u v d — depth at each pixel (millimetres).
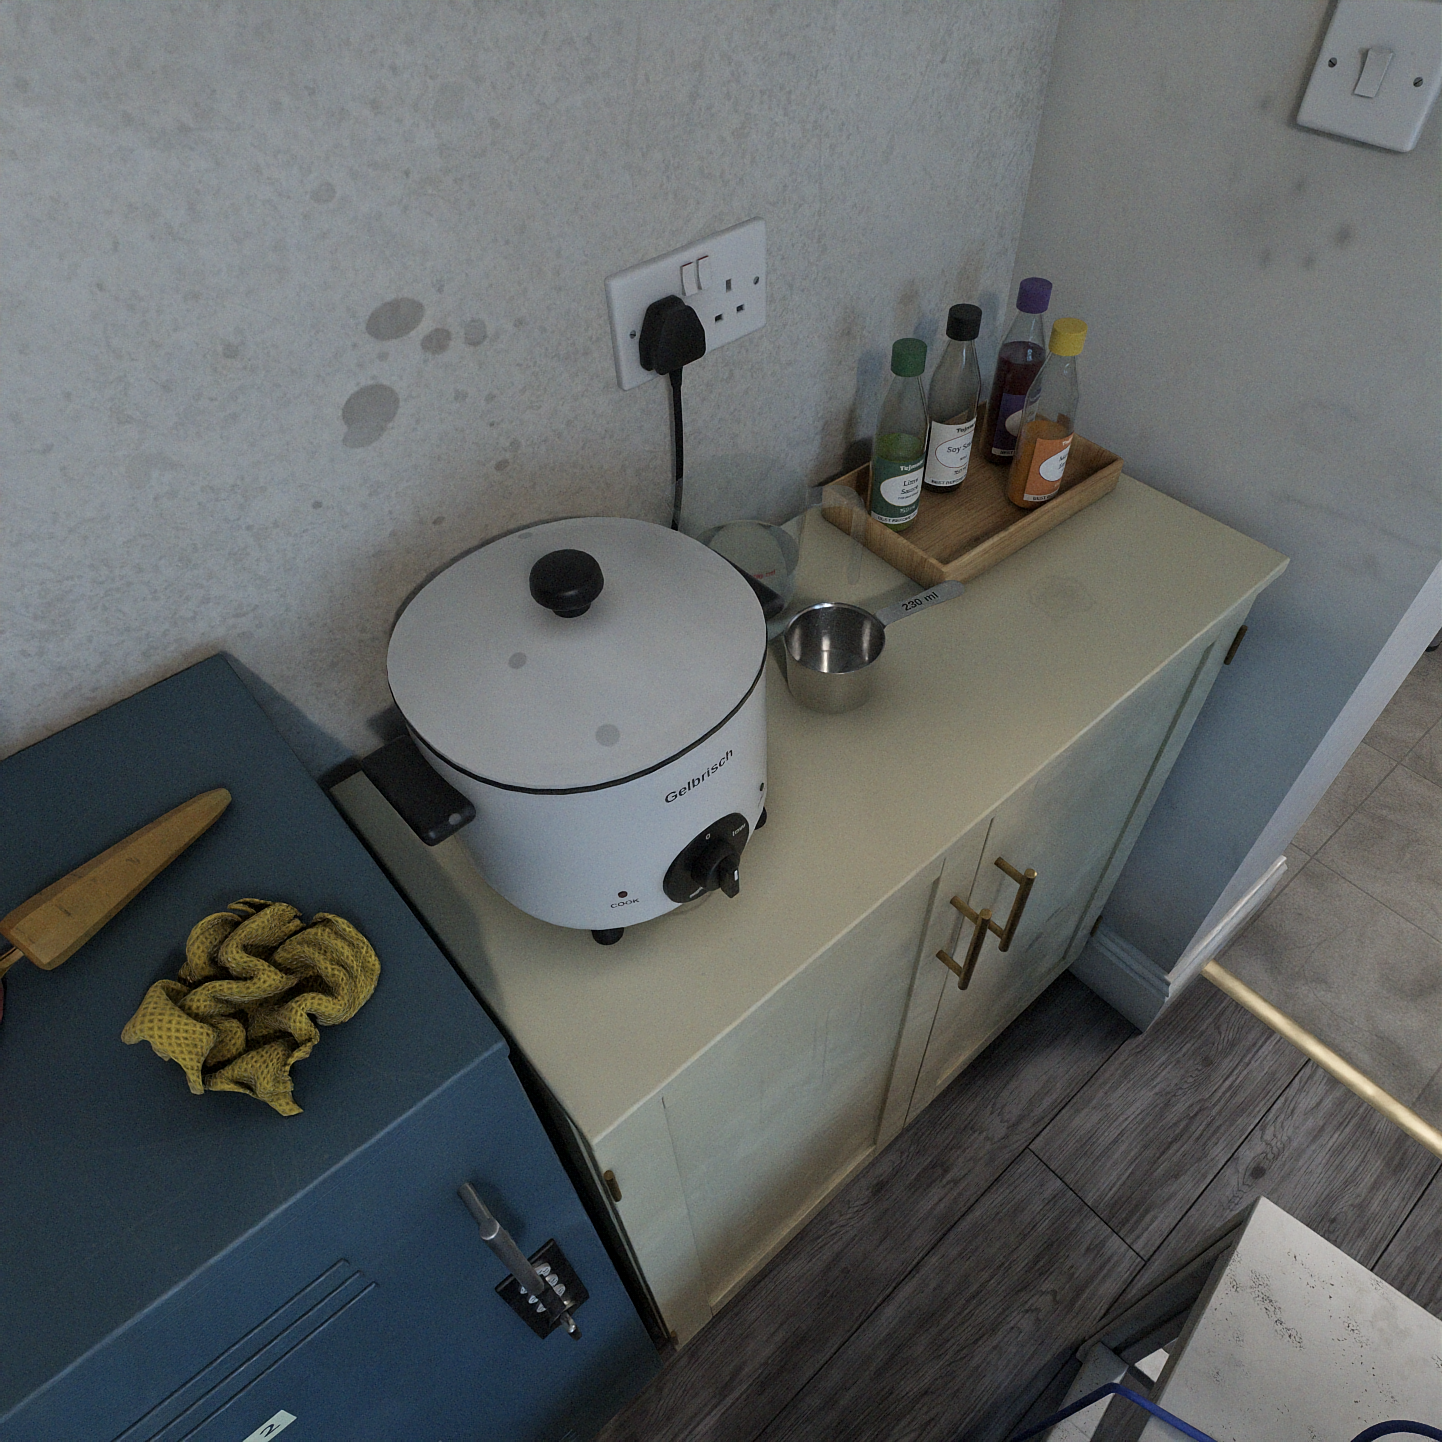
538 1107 776
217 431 576
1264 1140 1387
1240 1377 720
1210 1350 731
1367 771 1799
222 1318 438
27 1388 374
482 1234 495
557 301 677
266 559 642
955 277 950
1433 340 753
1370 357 793
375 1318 546
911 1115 1310
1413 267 739
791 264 800
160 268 511
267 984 453
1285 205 783
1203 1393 714
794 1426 1190
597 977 650
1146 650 828
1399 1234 1304
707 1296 1107
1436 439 786
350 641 723
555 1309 703
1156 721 990
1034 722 781
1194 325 890
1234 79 766
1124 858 1273
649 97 636
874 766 757
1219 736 1110
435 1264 559
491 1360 724
